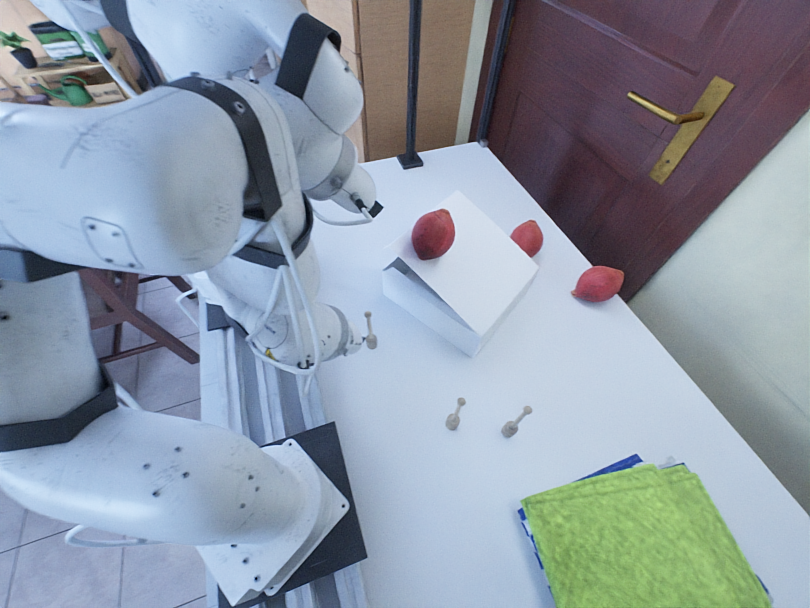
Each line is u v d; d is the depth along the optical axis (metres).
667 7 0.631
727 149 0.579
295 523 0.375
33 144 0.142
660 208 0.750
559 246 0.783
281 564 0.356
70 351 0.237
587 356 0.623
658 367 0.612
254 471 0.254
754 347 0.631
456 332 0.598
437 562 0.448
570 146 0.946
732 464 0.520
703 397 0.581
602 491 0.471
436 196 0.880
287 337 0.360
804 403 0.580
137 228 0.146
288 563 0.369
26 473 0.217
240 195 0.196
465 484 0.501
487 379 0.596
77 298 0.243
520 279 0.620
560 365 0.612
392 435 0.540
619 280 0.643
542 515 0.450
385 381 0.591
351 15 1.048
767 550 0.457
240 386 0.559
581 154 0.919
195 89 0.183
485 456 0.523
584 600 0.404
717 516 0.467
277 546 0.364
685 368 0.774
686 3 0.602
